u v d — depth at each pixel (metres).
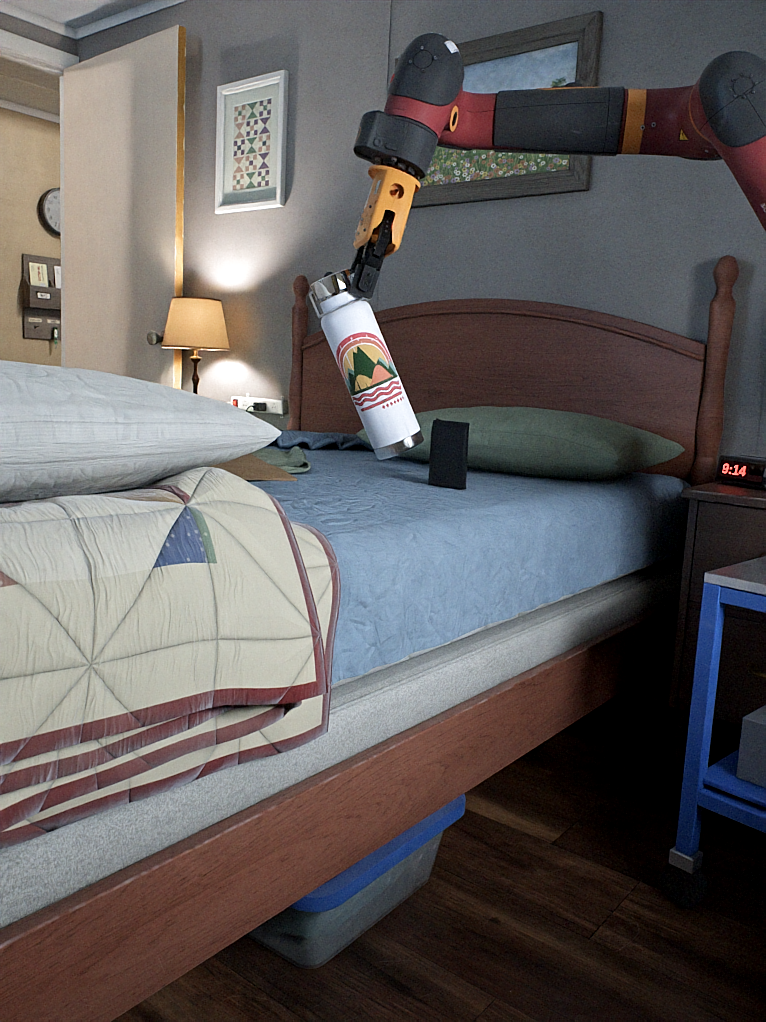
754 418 2.052
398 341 2.616
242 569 0.847
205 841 0.894
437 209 2.562
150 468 0.905
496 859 1.478
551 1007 1.135
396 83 1.137
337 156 2.784
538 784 1.761
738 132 1.043
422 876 1.417
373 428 1.191
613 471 1.773
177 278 3.178
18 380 0.850
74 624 0.692
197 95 3.175
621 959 1.236
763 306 2.018
